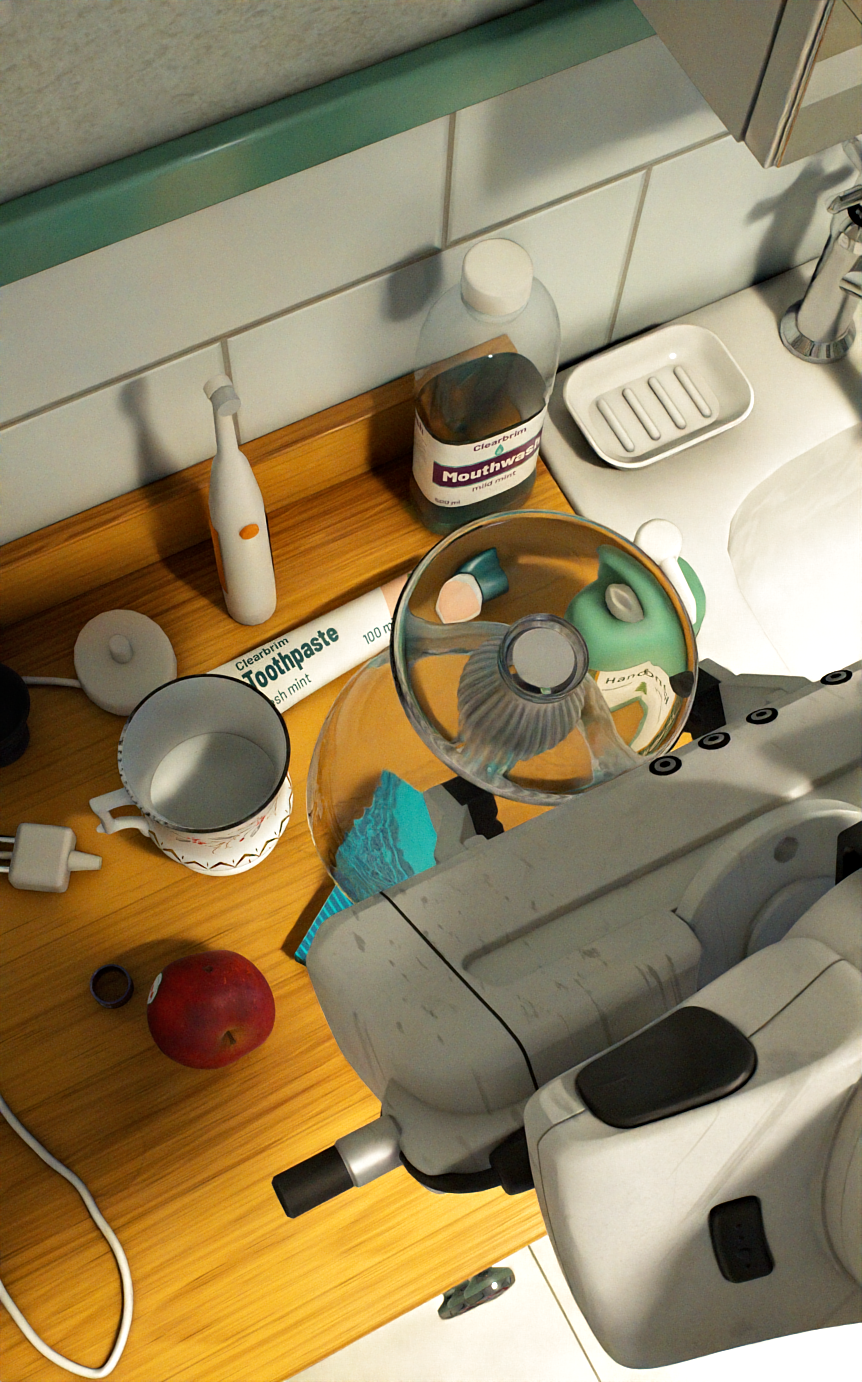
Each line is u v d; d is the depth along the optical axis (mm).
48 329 731
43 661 906
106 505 877
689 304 1010
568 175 824
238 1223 798
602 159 827
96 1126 813
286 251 766
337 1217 801
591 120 793
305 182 729
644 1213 290
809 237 1011
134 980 841
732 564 1031
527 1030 334
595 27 727
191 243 727
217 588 928
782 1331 312
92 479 854
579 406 972
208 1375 772
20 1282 784
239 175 697
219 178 693
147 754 809
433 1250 798
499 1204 807
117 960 845
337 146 712
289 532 943
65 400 783
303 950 835
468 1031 338
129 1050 828
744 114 606
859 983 288
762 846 347
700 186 896
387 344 880
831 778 384
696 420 976
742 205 936
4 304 702
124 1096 819
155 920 854
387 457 957
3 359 734
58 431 802
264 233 746
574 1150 284
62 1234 793
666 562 756
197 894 860
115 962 844
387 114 710
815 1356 1576
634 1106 287
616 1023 339
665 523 762
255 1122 817
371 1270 793
